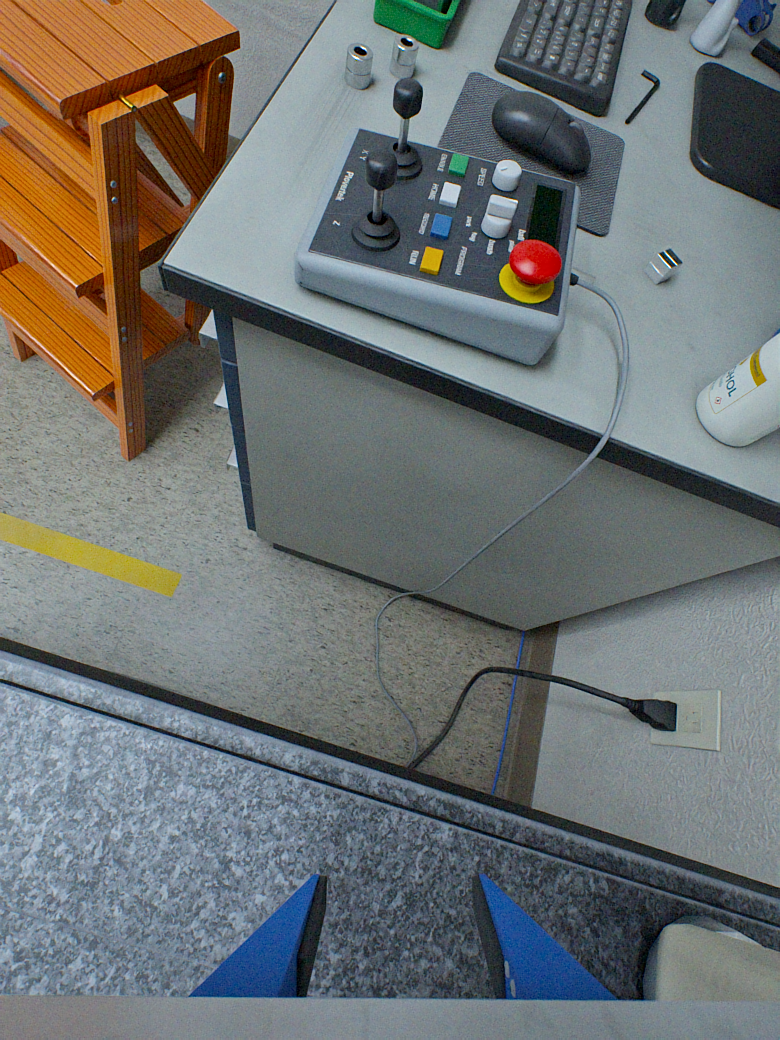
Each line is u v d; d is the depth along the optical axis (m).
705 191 0.558
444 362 0.401
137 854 0.180
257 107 1.248
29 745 0.184
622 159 0.547
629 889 0.209
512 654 1.100
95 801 0.183
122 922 0.172
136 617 0.974
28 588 0.953
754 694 0.556
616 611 0.859
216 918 0.178
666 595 0.751
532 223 0.397
